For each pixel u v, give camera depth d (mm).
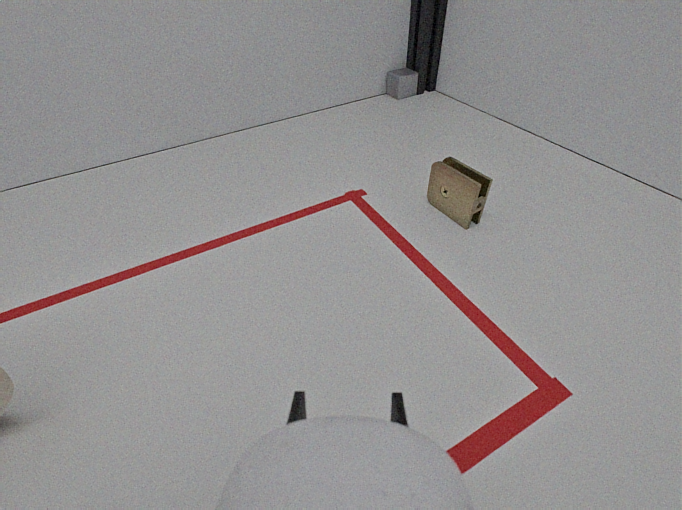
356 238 319
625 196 346
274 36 449
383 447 90
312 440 92
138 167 436
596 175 376
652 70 322
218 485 181
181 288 284
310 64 493
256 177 406
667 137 330
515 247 301
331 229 330
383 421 101
